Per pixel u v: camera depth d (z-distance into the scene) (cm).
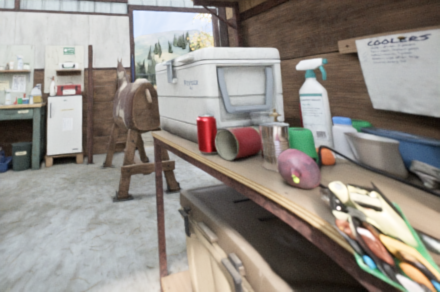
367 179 61.9
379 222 39.0
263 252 76.8
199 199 110.9
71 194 260.5
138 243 172.2
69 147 374.1
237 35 155.7
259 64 96.5
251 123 92.0
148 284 141.7
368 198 40.2
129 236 180.5
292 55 121.6
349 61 96.4
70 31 455.3
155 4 519.5
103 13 477.3
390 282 36.9
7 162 348.8
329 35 103.7
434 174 66.7
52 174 328.7
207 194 114.8
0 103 404.1
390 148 66.2
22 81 418.4
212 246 91.7
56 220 208.3
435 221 51.6
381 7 89.0
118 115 315.8
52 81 393.3
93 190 269.5
